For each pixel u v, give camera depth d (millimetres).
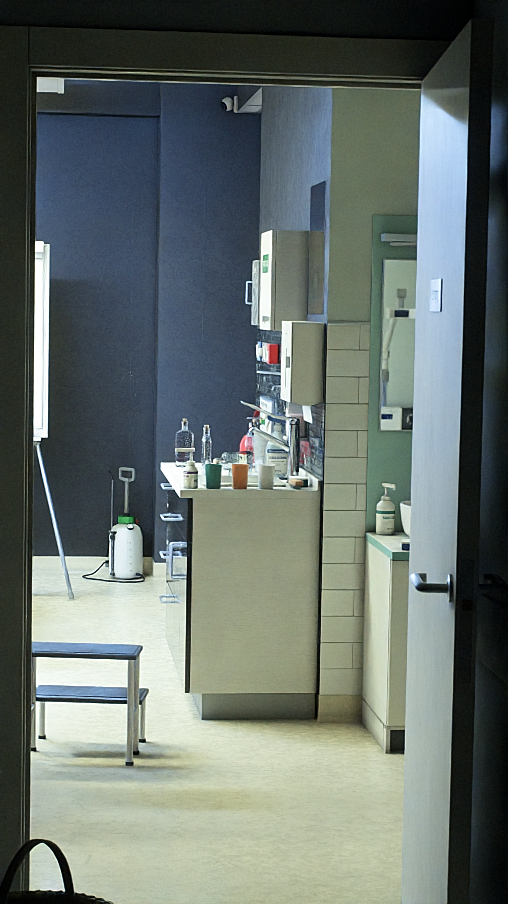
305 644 7008
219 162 10378
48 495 9811
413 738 4037
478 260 3252
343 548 6960
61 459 10665
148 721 6946
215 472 6943
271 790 5984
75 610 9438
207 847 5340
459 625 3303
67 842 5364
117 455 10698
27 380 4105
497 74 3915
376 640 6711
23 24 4042
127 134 10558
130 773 6169
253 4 4092
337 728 6888
